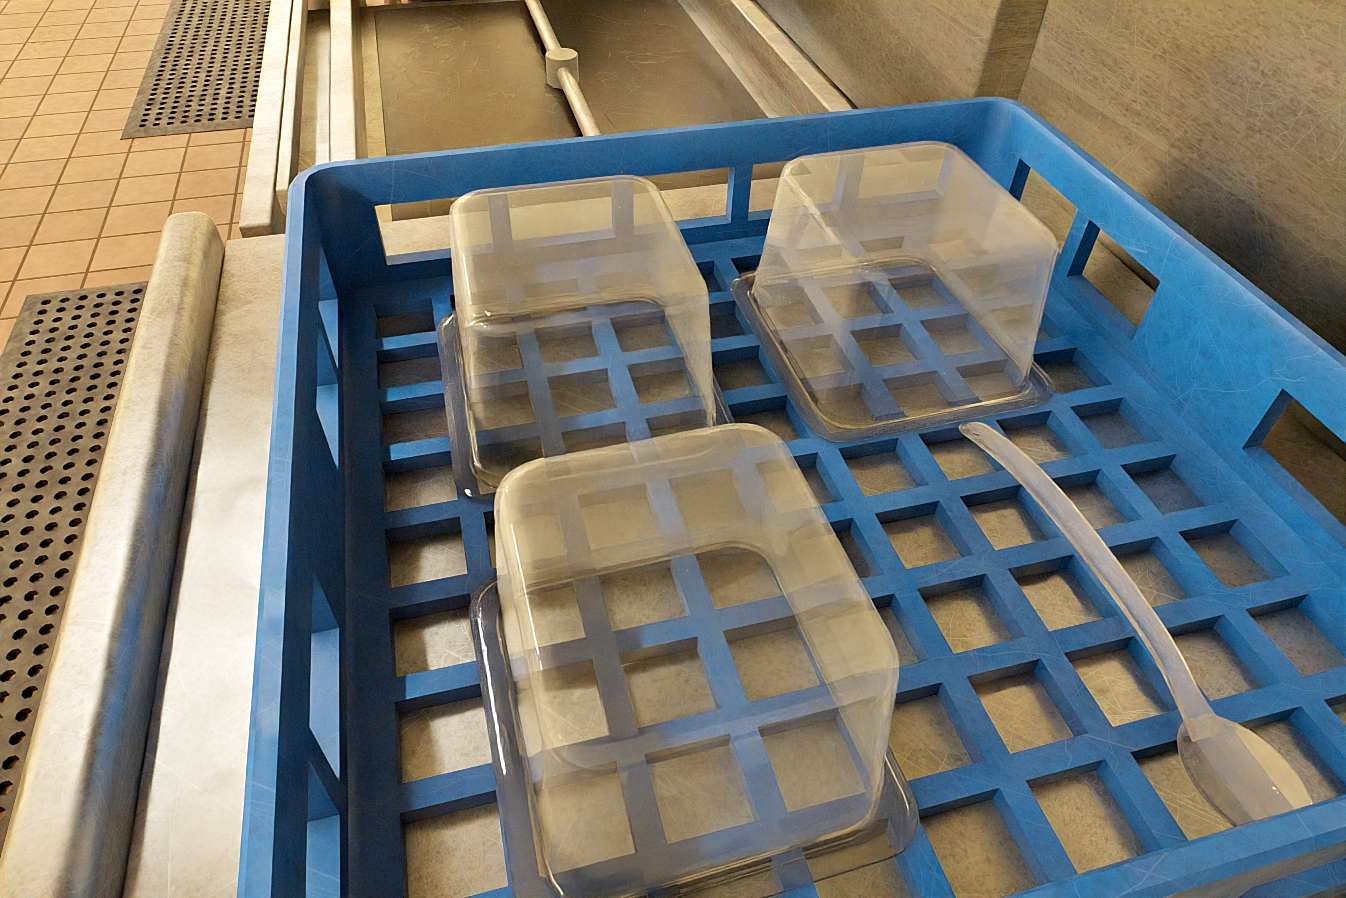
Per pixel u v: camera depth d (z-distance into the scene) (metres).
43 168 2.507
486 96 0.971
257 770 0.271
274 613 0.311
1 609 1.447
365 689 0.389
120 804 0.350
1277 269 0.542
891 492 0.479
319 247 0.526
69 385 1.839
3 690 1.344
